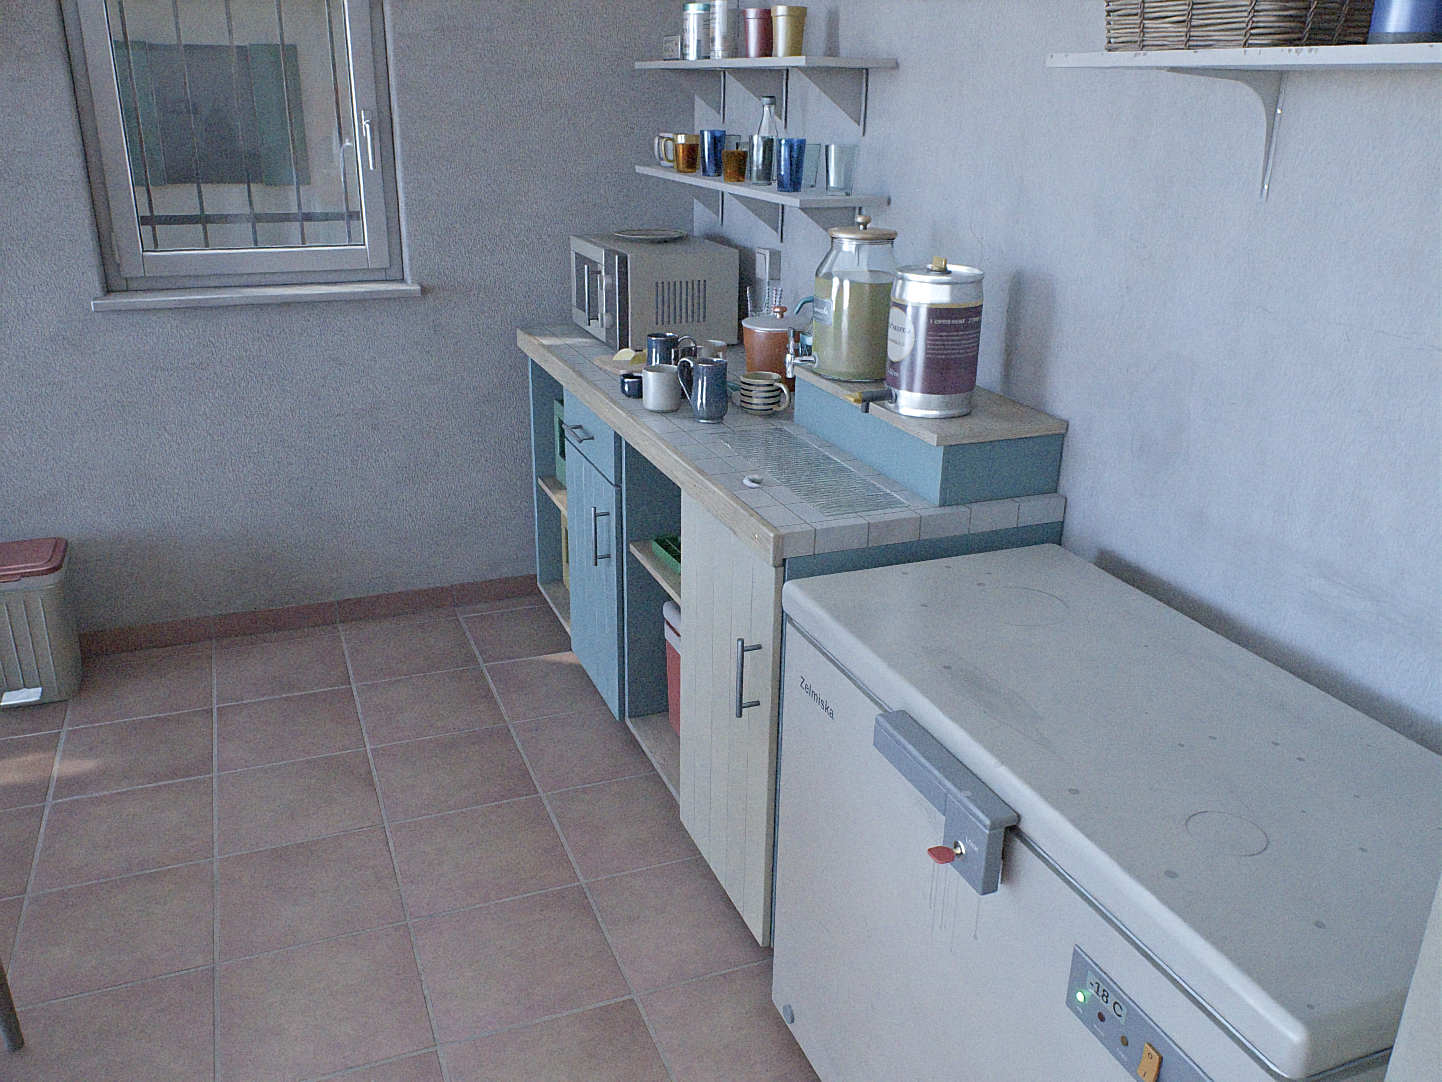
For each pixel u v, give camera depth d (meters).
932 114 2.415
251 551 3.555
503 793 2.849
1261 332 1.701
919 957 1.600
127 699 3.249
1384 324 1.517
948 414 2.126
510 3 3.315
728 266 3.222
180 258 3.280
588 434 2.975
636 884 2.533
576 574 3.265
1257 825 1.265
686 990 2.239
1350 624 1.619
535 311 3.630
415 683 3.362
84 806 2.770
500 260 3.540
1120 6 1.570
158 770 2.919
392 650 3.554
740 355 3.241
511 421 3.717
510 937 2.369
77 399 3.245
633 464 2.794
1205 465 1.832
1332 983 1.041
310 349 3.425
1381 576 1.565
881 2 2.545
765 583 2.020
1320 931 1.106
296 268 3.398
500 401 3.683
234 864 2.575
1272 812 1.288
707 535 2.258
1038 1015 1.349
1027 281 2.190
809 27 2.860
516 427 3.730
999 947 1.409
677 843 2.672
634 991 2.235
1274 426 1.700
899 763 1.490
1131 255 1.929
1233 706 1.510
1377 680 1.589
